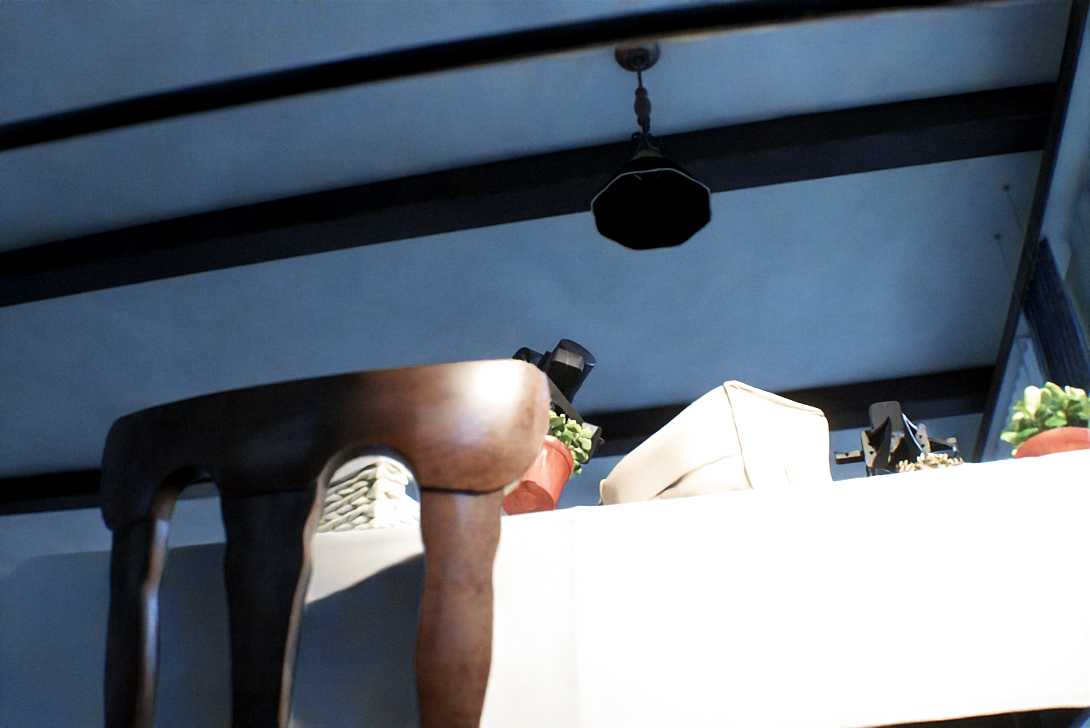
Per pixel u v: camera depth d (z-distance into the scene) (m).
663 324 4.065
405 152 3.301
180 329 4.090
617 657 0.878
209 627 0.992
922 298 3.921
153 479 0.908
